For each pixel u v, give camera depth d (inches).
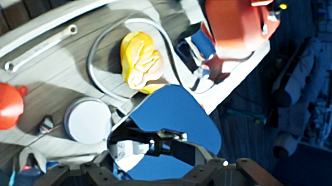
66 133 18.05
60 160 17.88
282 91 87.43
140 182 4.10
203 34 23.51
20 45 13.98
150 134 6.33
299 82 88.88
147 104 6.30
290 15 145.17
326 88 283.56
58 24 15.62
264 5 24.95
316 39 123.06
